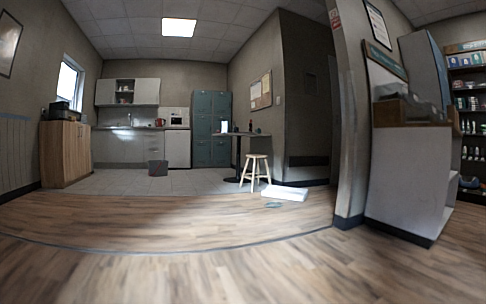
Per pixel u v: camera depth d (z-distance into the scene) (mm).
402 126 897
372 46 1122
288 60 2431
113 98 3971
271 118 2809
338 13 1076
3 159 1149
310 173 2615
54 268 616
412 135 821
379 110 1081
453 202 798
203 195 2220
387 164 1027
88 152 2842
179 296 644
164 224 1369
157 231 1243
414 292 380
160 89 4544
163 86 4557
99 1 1959
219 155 4543
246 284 733
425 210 687
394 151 969
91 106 3754
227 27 3109
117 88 4199
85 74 3205
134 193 2150
